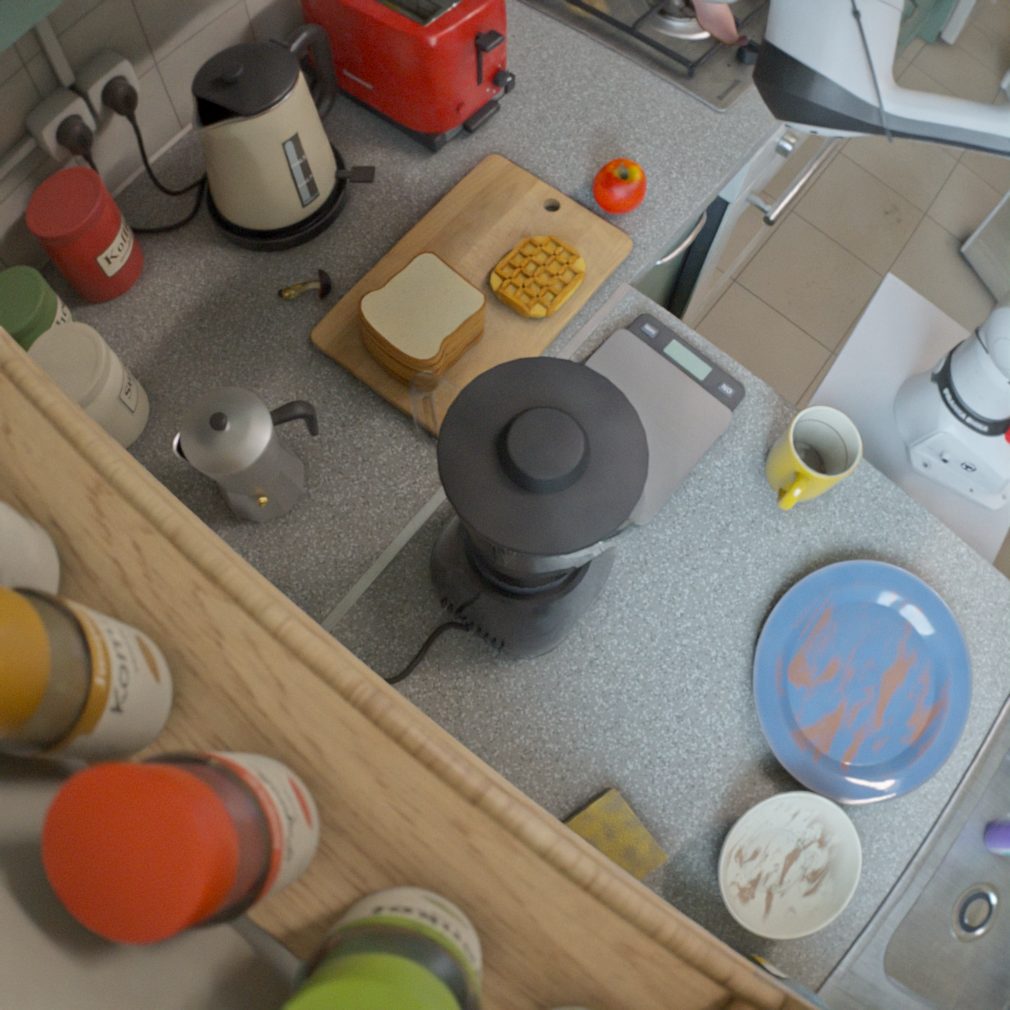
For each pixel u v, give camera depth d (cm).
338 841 24.6
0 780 20.2
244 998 20.0
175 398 93.8
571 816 81.4
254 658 26.1
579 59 110.6
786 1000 20.5
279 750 25.3
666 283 143.5
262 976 22.4
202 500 90.5
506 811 21.9
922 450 107.8
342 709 25.8
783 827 81.4
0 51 41.1
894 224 213.3
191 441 76.0
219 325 96.6
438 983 15.8
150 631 26.2
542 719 85.2
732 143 107.1
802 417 87.1
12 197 86.5
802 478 84.4
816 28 49.5
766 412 95.7
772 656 85.6
